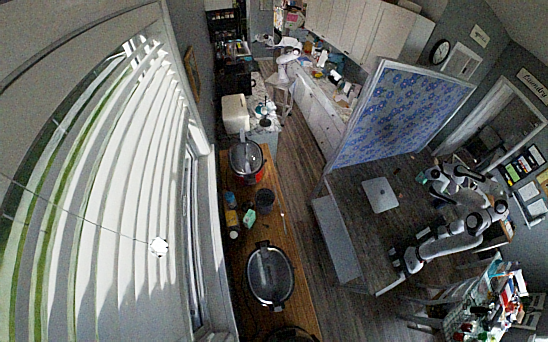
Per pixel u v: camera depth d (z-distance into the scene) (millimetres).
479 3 519
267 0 3142
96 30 146
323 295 1572
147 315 204
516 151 1067
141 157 338
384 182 1445
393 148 1511
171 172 469
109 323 130
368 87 756
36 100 76
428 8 800
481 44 873
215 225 813
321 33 2154
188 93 681
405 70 673
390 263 1065
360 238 1188
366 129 1125
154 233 329
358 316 1412
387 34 1126
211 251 742
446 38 904
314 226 2018
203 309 554
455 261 1613
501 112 2037
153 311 238
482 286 807
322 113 2264
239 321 782
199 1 1089
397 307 1411
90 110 175
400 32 989
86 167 170
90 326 97
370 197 1364
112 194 241
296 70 2815
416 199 1371
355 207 1333
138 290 226
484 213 515
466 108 1811
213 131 1382
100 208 182
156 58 501
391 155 1646
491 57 1009
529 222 826
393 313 1378
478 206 543
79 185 154
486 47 900
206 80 1296
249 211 996
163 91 490
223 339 463
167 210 405
